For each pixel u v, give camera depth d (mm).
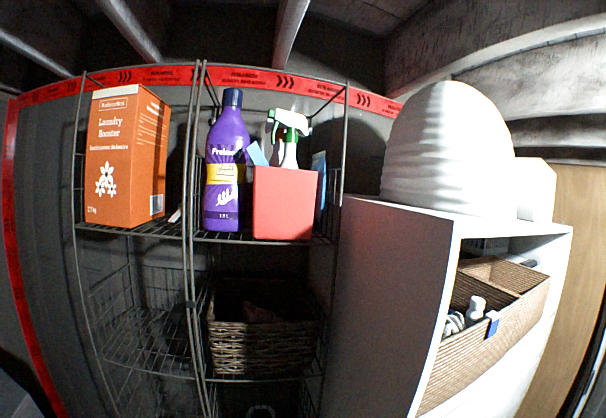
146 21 425
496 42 329
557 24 165
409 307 282
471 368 307
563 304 778
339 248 533
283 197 454
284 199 455
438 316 229
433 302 239
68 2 284
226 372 464
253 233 452
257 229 450
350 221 482
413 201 391
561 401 551
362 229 429
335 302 537
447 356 270
